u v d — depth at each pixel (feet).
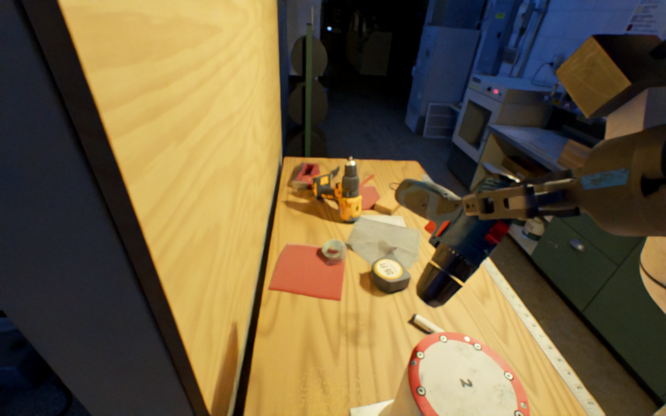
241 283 1.761
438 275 1.053
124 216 0.656
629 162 0.614
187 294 0.944
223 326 1.375
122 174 0.604
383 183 3.740
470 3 12.128
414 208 1.403
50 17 0.453
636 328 4.689
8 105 0.513
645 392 4.758
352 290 2.230
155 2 0.722
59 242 0.677
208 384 1.166
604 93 0.638
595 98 0.655
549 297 6.328
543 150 6.890
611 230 0.696
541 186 0.797
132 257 0.720
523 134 7.826
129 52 0.619
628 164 0.614
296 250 2.550
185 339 0.933
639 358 4.642
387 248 2.580
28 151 0.559
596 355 5.249
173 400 1.106
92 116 0.536
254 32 2.093
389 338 1.916
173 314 0.849
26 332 0.830
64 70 0.493
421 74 14.082
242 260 1.781
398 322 2.024
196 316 1.026
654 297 1.454
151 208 0.716
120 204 0.639
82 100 0.520
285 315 2.000
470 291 2.315
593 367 5.052
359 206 2.870
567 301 6.216
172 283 0.835
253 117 2.095
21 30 0.458
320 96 7.882
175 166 0.845
